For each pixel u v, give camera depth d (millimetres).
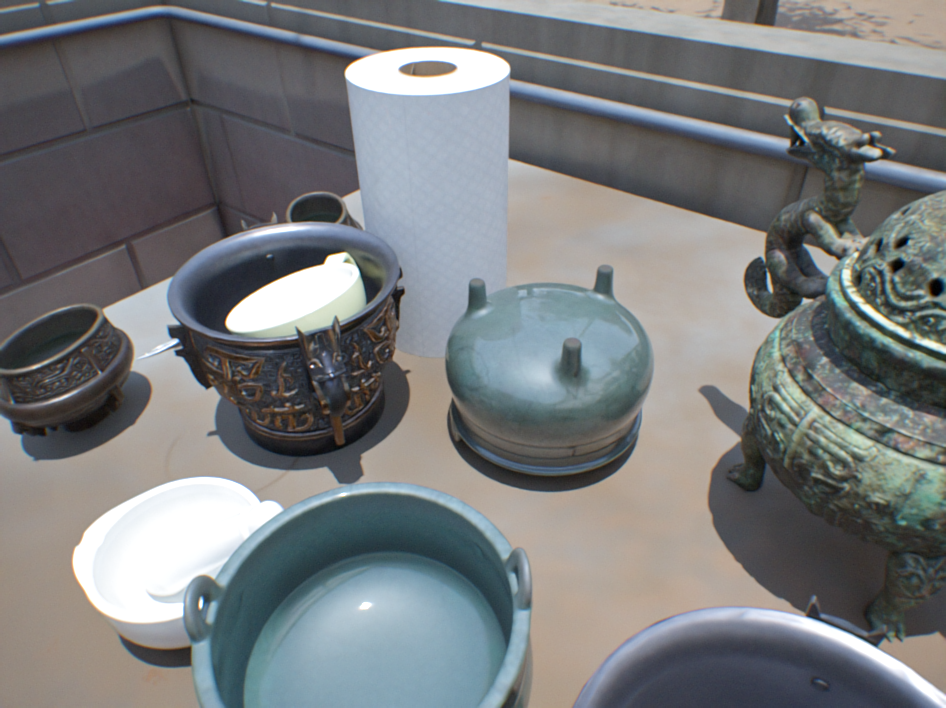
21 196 1279
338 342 433
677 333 635
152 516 425
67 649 397
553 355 448
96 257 1436
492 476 498
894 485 328
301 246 543
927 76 649
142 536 422
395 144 492
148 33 1347
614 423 454
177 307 451
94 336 512
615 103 840
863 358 343
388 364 603
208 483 427
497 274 590
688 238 779
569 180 908
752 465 472
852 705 266
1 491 492
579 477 497
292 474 502
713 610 273
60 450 524
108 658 392
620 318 483
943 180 659
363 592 388
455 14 947
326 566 384
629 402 452
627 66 829
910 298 316
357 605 384
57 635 404
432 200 515
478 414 460
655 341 625
